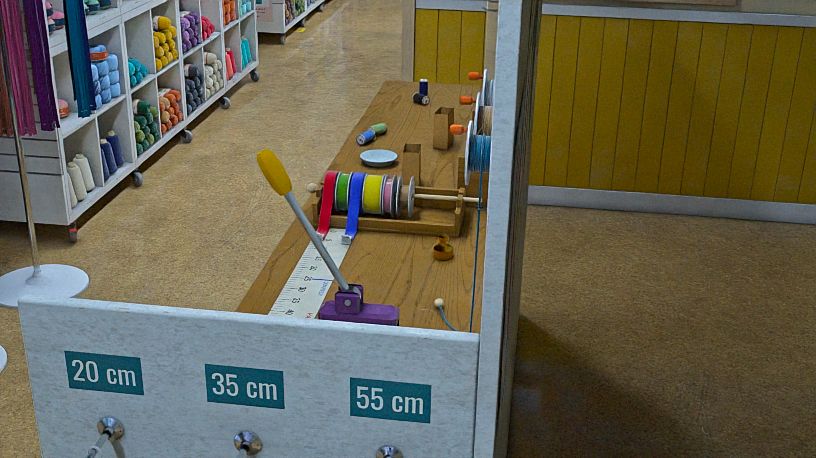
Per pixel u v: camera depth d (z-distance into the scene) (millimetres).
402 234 2276
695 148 4662
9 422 3095
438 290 2018
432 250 2198
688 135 4642
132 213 4668
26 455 2942
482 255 2180
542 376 3412
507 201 964
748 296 4008
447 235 2149
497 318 1016
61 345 1111
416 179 2515
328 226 2282
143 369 1109
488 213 972
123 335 1094
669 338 3676
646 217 4759
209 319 1070
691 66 4513
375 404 1083
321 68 7278
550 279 4113
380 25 8727
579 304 3912
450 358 1047
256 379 1092
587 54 4557
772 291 4054
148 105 5011
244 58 6681
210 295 3915
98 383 1125
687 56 4498
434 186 2566
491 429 1071
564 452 3013
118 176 4749
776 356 3571
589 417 3188
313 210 2287
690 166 4700
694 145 4657
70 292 3880
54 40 4032
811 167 4621
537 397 3290
